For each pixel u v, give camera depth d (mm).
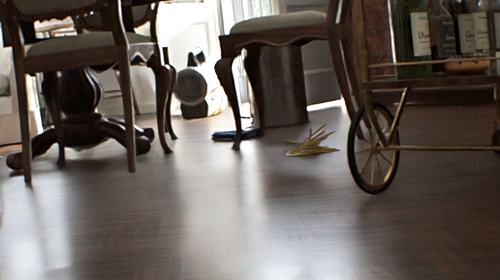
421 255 1343
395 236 1497
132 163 2856
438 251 1355
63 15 2819
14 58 2914
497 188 1835
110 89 6789
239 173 2543
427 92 4252
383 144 1887
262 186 2243
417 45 1768
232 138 3544
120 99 6726
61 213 2172
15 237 1905
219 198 2128
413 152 2581
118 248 1665
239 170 2610
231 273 1374
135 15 4242
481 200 1724
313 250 1466
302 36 3044
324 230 1617
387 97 4485
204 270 1414
